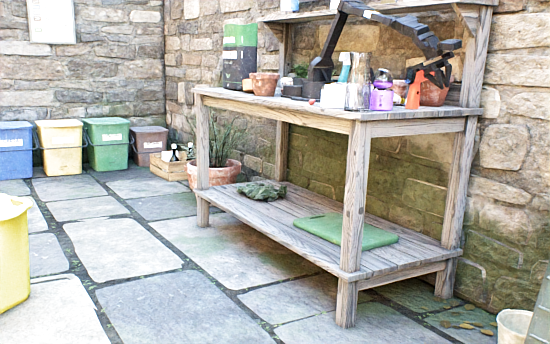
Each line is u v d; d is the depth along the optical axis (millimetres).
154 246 2549
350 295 1775
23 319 1827
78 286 2095
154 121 4702
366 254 1918
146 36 4484
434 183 2110
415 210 2217
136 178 3952
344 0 1796
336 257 1883
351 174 1669
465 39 1897
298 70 2524
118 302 1964
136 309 1913
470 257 1998
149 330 1769
